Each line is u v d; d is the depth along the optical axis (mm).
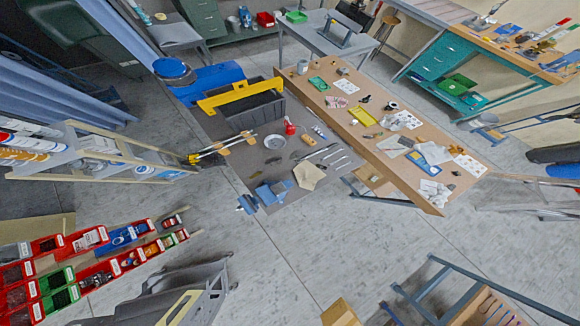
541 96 1763
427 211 785
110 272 694
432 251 1484
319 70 1165
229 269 1326
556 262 1513
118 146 926
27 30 1637
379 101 1071
